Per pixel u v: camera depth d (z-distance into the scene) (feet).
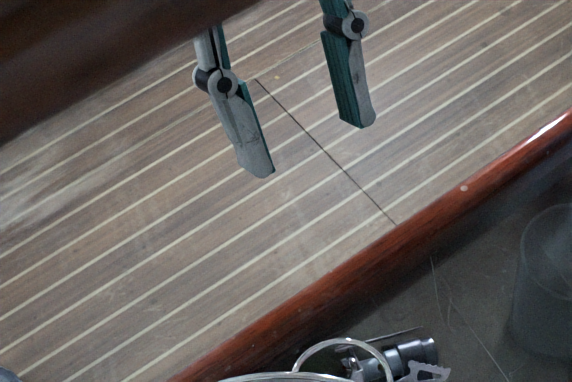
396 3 6.970
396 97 6.424
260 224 5.896
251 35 6.885
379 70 6.583
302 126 6.336
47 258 5.867
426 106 6.357
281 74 6.631
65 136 6.453
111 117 6.521
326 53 1.745
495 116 6.261
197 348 5.420
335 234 5.809
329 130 6.298
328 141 6.243
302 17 6.955
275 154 6.213
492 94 6.376
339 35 1.692
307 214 5.913
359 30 1.681
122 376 5.347
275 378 1.375
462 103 6.349
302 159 6.171
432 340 2.029
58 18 0.261
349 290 2.123
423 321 2.171
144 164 6.251
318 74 6.604
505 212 2.330
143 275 5.740
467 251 2.272
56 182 6.221
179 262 5.776
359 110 1.743
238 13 0.301
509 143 6.118
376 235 5.781
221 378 2.021
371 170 6.076
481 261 2.253
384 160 6.115
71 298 5.681
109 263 5.810
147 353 5.423
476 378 2.075
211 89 1.579
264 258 5.747
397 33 6.784
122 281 5.726
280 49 6.777
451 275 2.237
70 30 0.263
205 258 5.779
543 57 6.545
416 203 5.897
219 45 1.563
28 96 0.265
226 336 5.452
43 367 5.415
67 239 5.941
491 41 6.671
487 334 2.137
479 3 6.910
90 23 0.265
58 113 0.281
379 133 6.250
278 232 5.851
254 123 1.641
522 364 2.085
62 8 0.262
